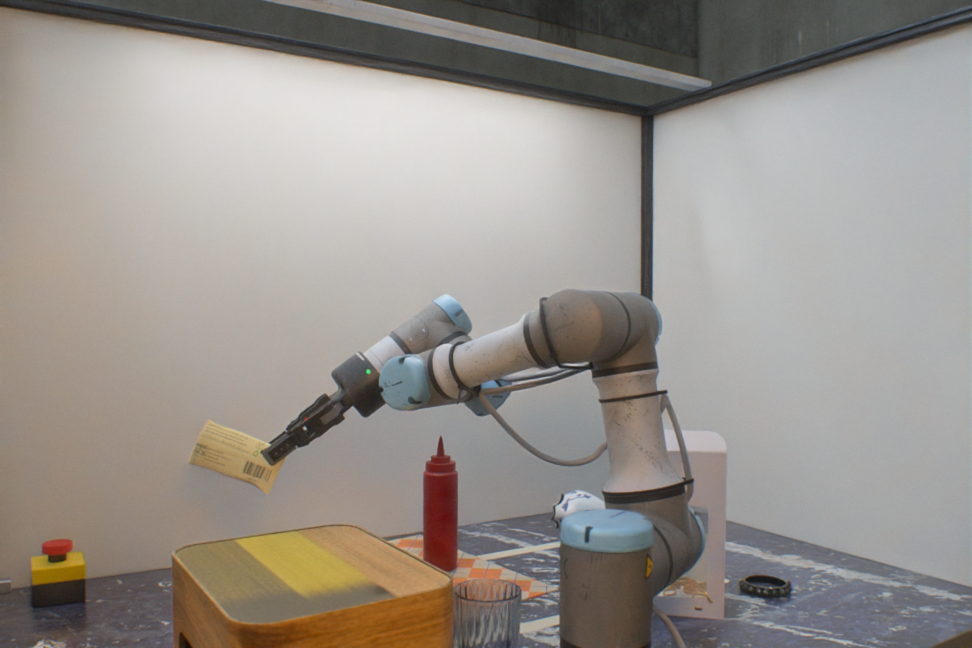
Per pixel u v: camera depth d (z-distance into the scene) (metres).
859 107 1.305
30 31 1.124
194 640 0.711
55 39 1.142
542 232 1.604
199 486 1.258
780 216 1.446
